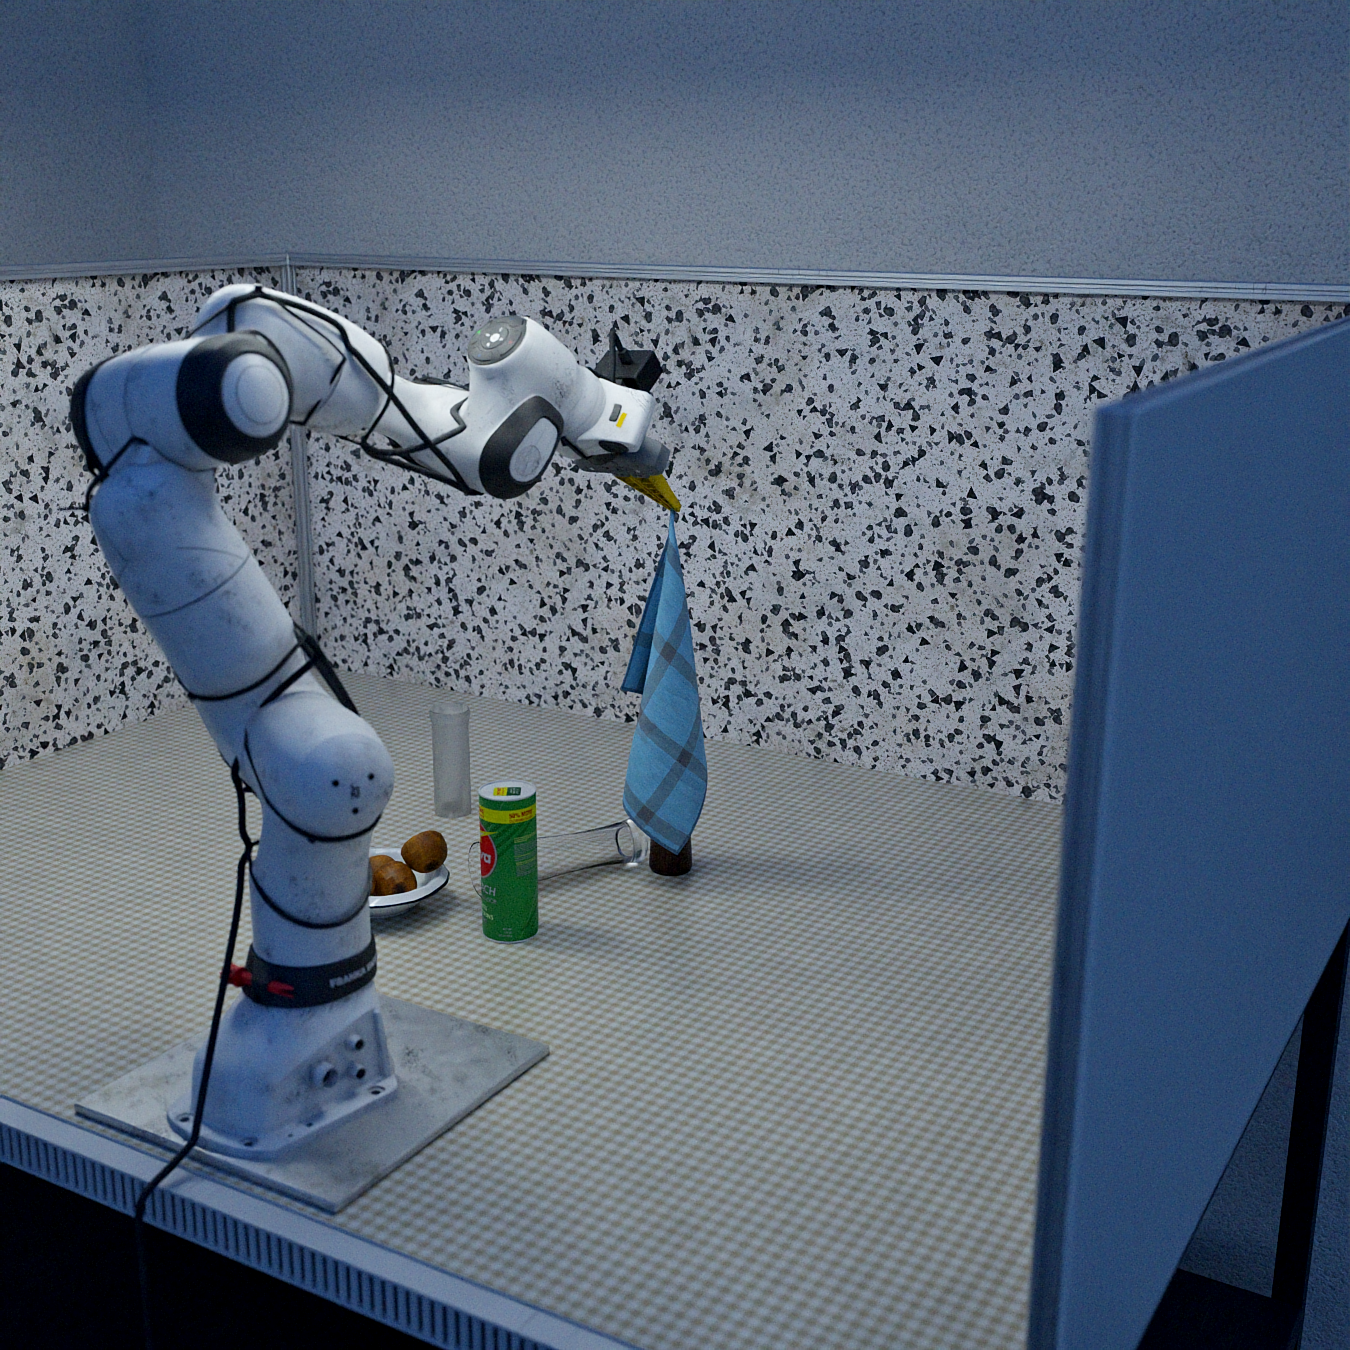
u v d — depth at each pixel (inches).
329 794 57.19
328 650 120.61
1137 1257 49.37
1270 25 83.13
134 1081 64.68
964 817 92.76
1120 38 86.69
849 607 98.51
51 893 82.61
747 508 100.39
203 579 55.92
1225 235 86.47
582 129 103.28
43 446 99.05
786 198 97.79
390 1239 55.74
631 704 108.18
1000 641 94.22
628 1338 51.03
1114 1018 42.62
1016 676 94.23
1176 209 87.34
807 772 99.74
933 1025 69.91
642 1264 54.48
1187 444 40.43
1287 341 52.38
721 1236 55.93
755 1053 67.62
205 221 119.97
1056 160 89.73
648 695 80.23
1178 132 86.39
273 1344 89.22
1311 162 83.69
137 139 119.57
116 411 56.19
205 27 115.75
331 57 111.19
